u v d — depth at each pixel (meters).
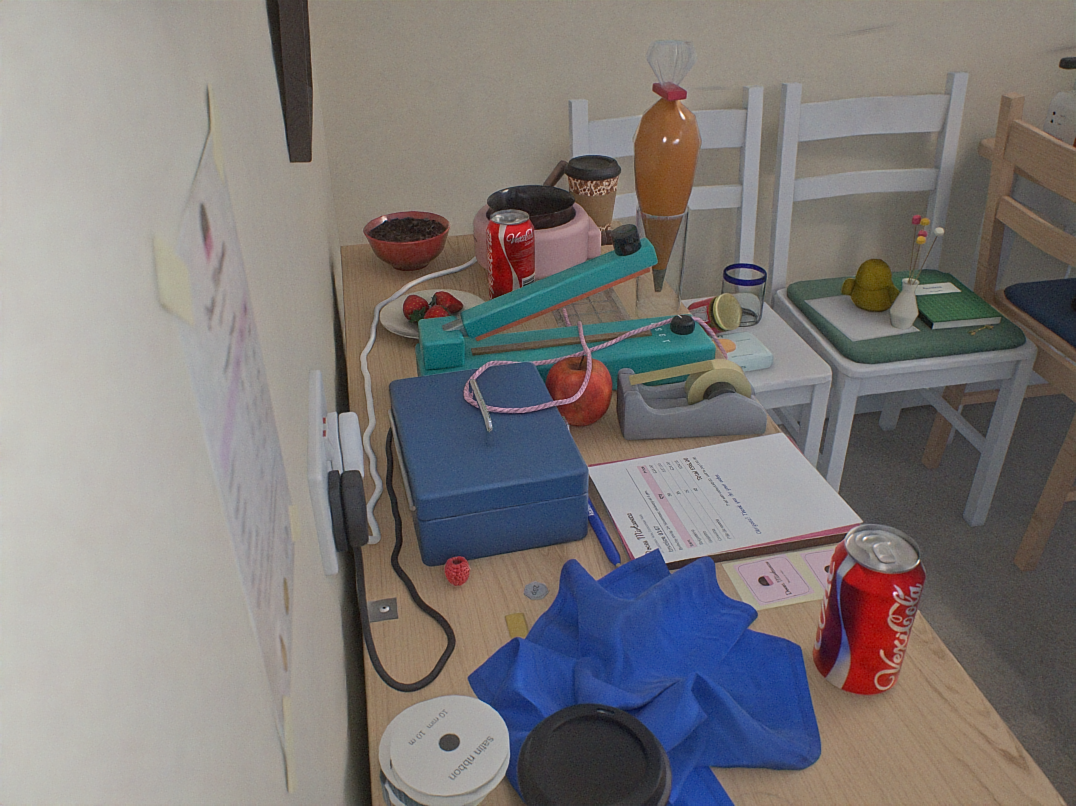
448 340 0.982
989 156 1.953
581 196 1.373
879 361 1.777
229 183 0.402
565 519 0.814
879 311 1.918
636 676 0.689
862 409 2.449
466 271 1.336
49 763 0.138
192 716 0.226
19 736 0.128
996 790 0.613
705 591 0.745
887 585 0.620
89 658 0.160
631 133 1.880
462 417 0.866
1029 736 1.595
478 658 0.718
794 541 0.812
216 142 0.364
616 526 0.827
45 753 0.137
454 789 0.578
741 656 0.708
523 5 1.773
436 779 0.585
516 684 0.654
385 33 1.751
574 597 0.759
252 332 0.409
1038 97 2.086
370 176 1.886
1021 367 1.845
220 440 0.302
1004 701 1.659
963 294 1.938
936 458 2.234
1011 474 2.225
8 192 0.148
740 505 0.849
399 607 0.766
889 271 1.871
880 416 2.449
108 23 0.225
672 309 1.221
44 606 0.143
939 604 1.864
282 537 0.429
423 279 1.305
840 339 1.824
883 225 2.180
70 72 0.189
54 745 0.140
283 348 0.546
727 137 1.924
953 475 2.225
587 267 0.996
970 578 1.926
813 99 1.985
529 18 1.788
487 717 0.624
